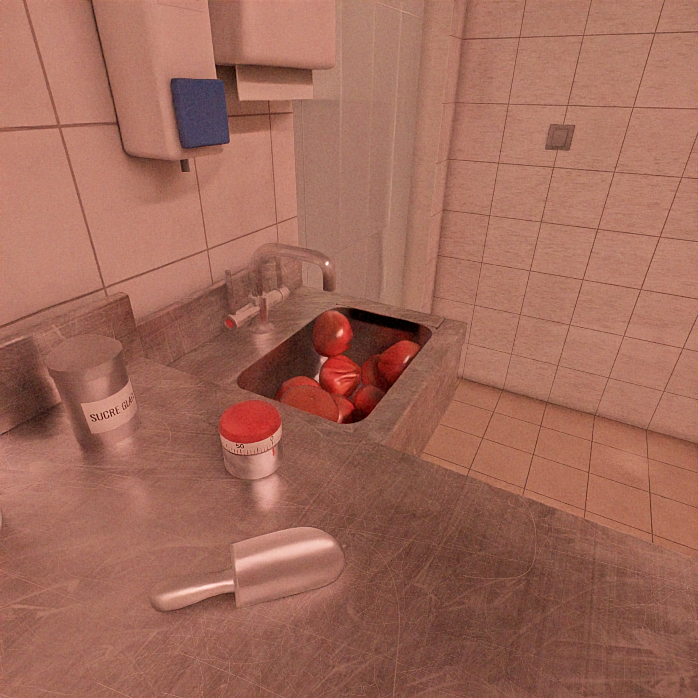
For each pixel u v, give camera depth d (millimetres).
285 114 866
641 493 1615
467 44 1620
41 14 478
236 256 843
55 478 452
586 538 399
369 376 846
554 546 392
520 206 1772
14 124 481
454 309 2100
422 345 892
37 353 519
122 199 612
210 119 572
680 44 1363
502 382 2148
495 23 1555
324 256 704
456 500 434
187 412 546
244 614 338
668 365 1770
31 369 517
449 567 373
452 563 376
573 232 1723
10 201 495
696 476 1690
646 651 319
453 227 1934
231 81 728
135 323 628
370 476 460
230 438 428
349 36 1800
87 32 522
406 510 423
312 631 328
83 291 595
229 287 737
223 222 791
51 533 397
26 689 294
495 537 399
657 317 1715
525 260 1852
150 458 478
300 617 336
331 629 329
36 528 401
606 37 1435
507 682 301
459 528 406
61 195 541
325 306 936
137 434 511
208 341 801
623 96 1479
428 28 1530
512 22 1531
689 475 1694
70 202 552
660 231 1592
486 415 1991
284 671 305
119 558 377
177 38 522
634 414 1917
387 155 1934
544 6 1474
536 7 1484
